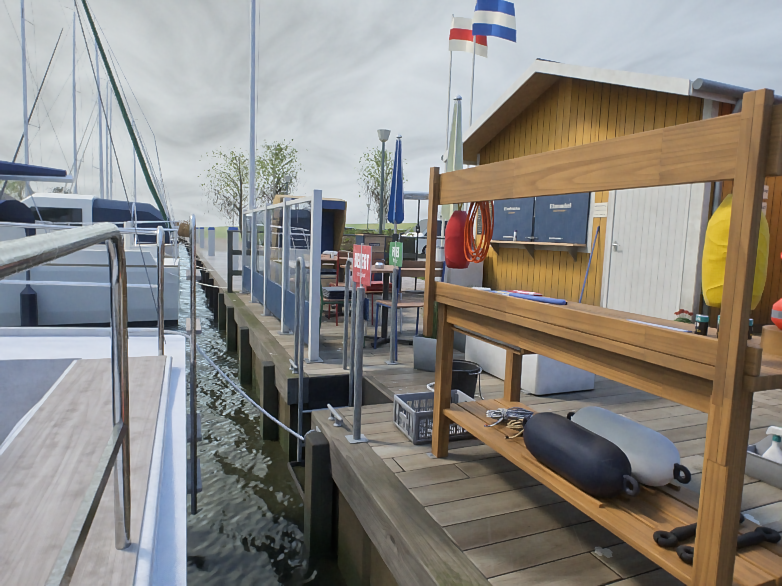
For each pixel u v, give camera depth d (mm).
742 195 1047
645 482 1670
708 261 1171
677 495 1655
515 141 8941
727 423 1079
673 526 1471
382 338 4958
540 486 2185
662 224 6243
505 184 1854
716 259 1151
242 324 6189
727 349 1078
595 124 7230
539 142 8349
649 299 6422
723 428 1087
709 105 5675
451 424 2633
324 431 2735
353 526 2385
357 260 2576
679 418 3106
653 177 1278
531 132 8536
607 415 1864
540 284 8348
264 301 6300
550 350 1702
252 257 7340
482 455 2474
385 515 1933
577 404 3305
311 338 4118
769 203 6202
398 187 7355
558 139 7933
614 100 6915
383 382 3641
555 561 1676
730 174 1100
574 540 1799
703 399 1207
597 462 1565
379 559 2138
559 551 1732
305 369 3913
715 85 5251
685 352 1200
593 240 7279
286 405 3897
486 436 2090
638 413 3171
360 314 2530
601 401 3385
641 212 6525
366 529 2130
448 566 1632
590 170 1472
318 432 2776
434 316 3982
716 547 1165
